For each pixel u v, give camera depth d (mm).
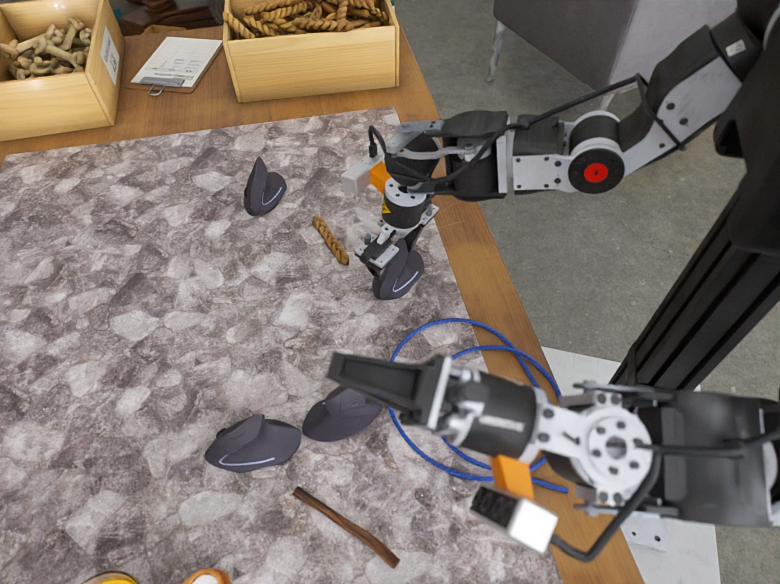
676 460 373
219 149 1079
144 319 826
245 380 757
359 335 800
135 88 1218
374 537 618
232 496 660
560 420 351
